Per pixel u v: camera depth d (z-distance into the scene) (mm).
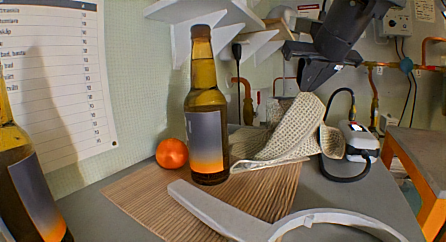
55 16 171
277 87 1243
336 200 185
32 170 98
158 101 368
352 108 358
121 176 274
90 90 238
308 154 294
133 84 310
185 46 373
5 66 128
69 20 190
